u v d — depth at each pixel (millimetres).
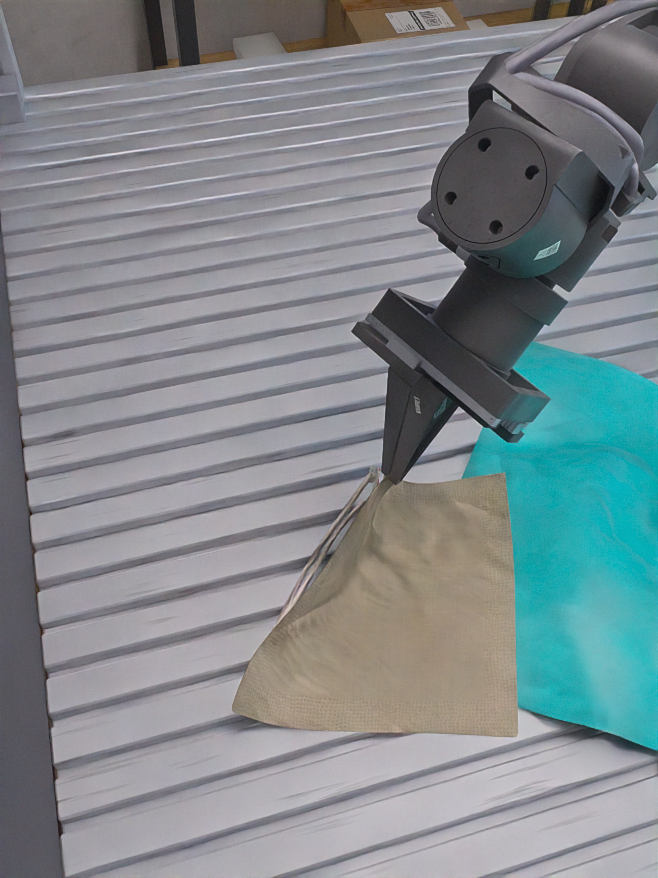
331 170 914
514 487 647
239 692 530
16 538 579
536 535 615
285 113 980
